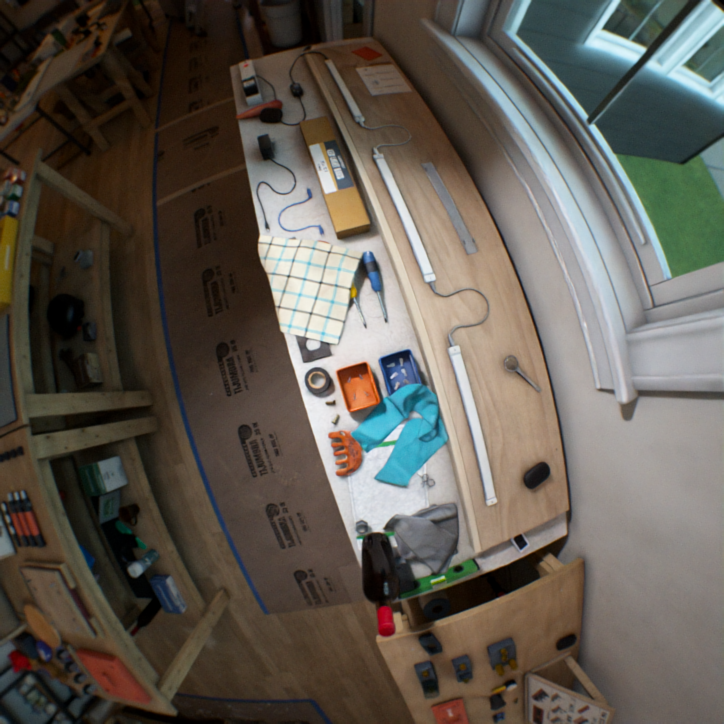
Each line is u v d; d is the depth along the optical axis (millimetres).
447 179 643
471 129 588
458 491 649
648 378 346
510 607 574
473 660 566
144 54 1365
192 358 1459
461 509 650
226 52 1565
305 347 659
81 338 1180
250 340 1462
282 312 663
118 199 1501
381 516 647
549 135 404
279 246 671
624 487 446
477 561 644
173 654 1373
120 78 1075
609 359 407
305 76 700
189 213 1492
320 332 659
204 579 1408
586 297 457
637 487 407
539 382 624
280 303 663
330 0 932
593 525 558
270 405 1451
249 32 1580
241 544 1420
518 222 598
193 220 1490
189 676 1363
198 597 1184
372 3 585
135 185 1505
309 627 1398
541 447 618
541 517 611
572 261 462
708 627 177
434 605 864
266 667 1378
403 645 570
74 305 1104
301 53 693
